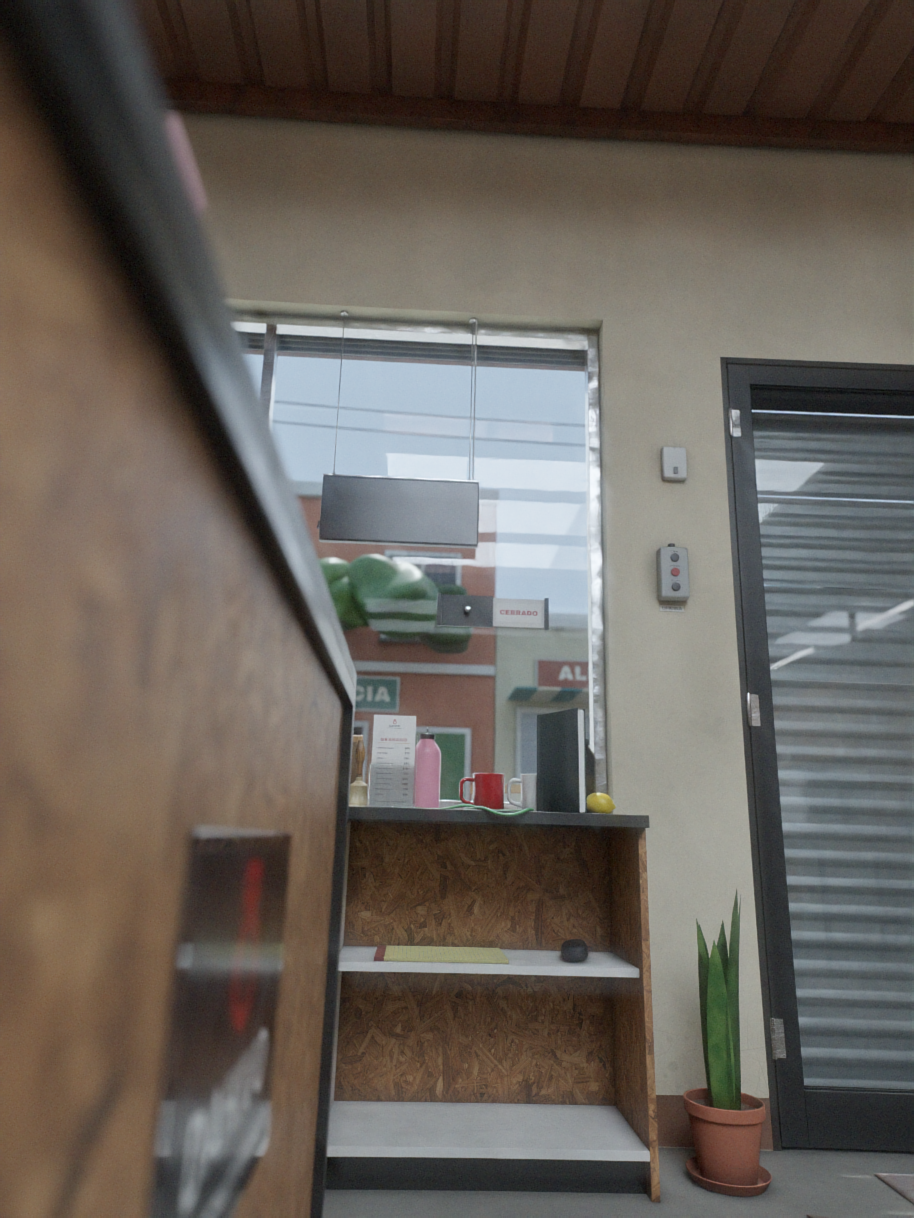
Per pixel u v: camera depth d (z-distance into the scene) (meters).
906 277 2.727
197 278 0.373
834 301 2.692
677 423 2.554
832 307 2.686
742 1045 2.113
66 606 0.284
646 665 2.353
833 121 2.799
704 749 2.300
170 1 2.504
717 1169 1.818
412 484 2.484
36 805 0.269
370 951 2.023
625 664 2.351
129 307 0.334
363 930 2.124
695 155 2.813
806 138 2.777
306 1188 1.130
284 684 0.755
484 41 2.557
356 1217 1.631
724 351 2.627
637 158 2.799
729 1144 1.813
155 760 0.388
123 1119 0.369
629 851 1.996
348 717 1.379
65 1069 0.303
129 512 0.341
